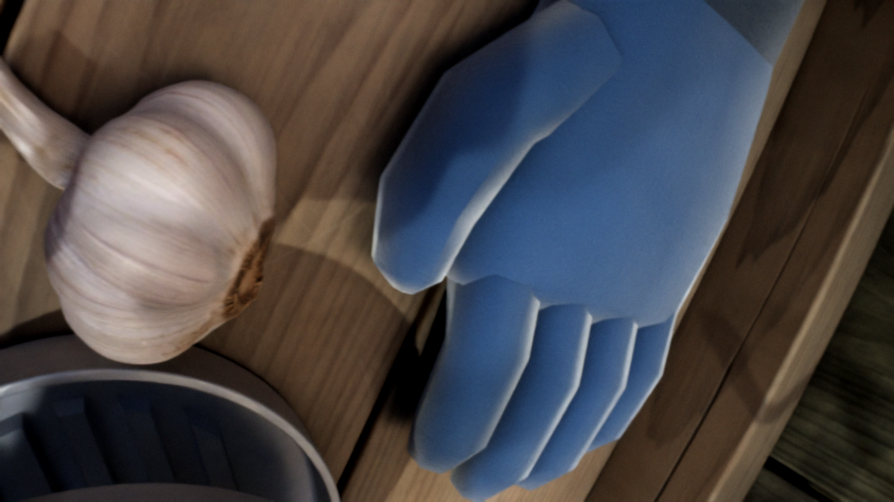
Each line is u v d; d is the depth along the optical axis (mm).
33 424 136
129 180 93
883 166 215
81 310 97
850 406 225
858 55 231
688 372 254
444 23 162
